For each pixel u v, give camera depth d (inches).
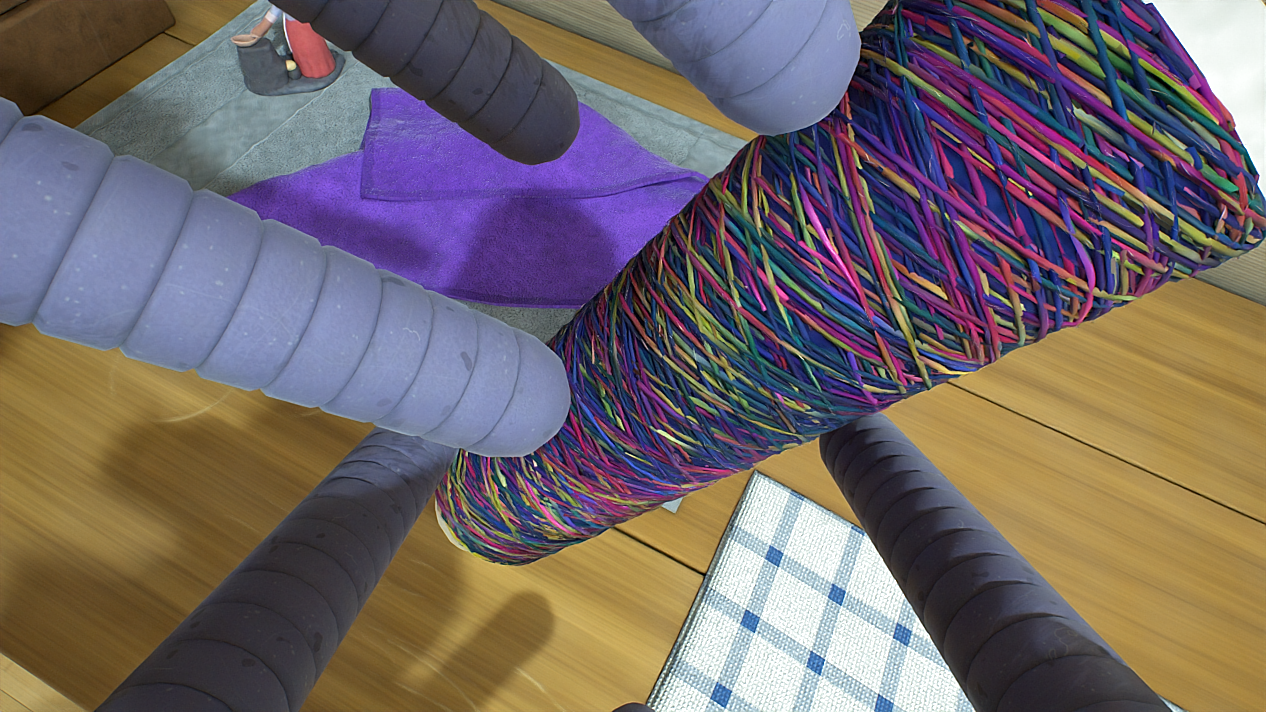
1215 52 2.61
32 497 9.73
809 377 3.91
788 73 2.50
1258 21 2.52
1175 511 11.25
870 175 3.33
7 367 10.73
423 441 4.80
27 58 12.99
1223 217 2.86
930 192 3.16
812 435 4.47
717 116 15.44
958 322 3.44
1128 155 2.76
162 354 2.23
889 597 10.01
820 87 2.58
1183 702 9.68
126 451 10.20
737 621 9.61
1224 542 11.04
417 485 4.43
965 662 3.04
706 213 4.16
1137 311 13.49
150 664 2.57
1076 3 2.72
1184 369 12.83
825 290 3.57
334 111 14.28
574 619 9.52
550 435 3.27
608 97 15.28
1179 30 2.64
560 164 13.21
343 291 2.49
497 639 9.30
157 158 13.16
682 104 15.55
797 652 9.49
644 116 15.05
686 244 4.23
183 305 2.14
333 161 12.62
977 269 3.23
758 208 3.79
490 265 12.23
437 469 4.86
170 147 13.34
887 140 3.25
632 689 9.13
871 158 3.30
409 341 2.65
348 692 8.81
